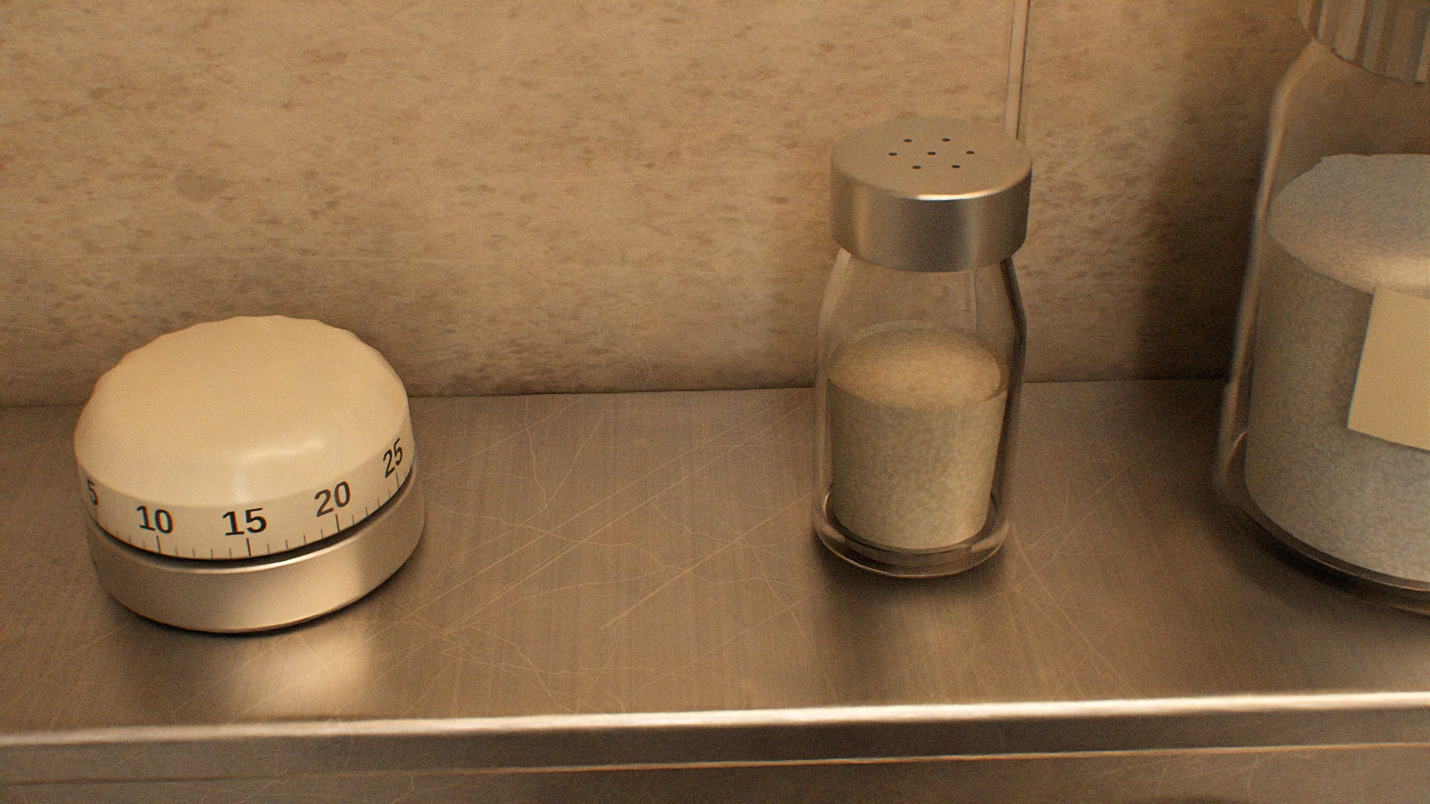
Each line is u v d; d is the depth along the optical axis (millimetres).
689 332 451
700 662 359
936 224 338
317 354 377
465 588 380
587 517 402
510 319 447
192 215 431
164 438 352
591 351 453
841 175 346
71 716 347
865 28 412
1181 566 384
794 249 440
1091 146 428
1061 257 443
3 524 402
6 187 426
